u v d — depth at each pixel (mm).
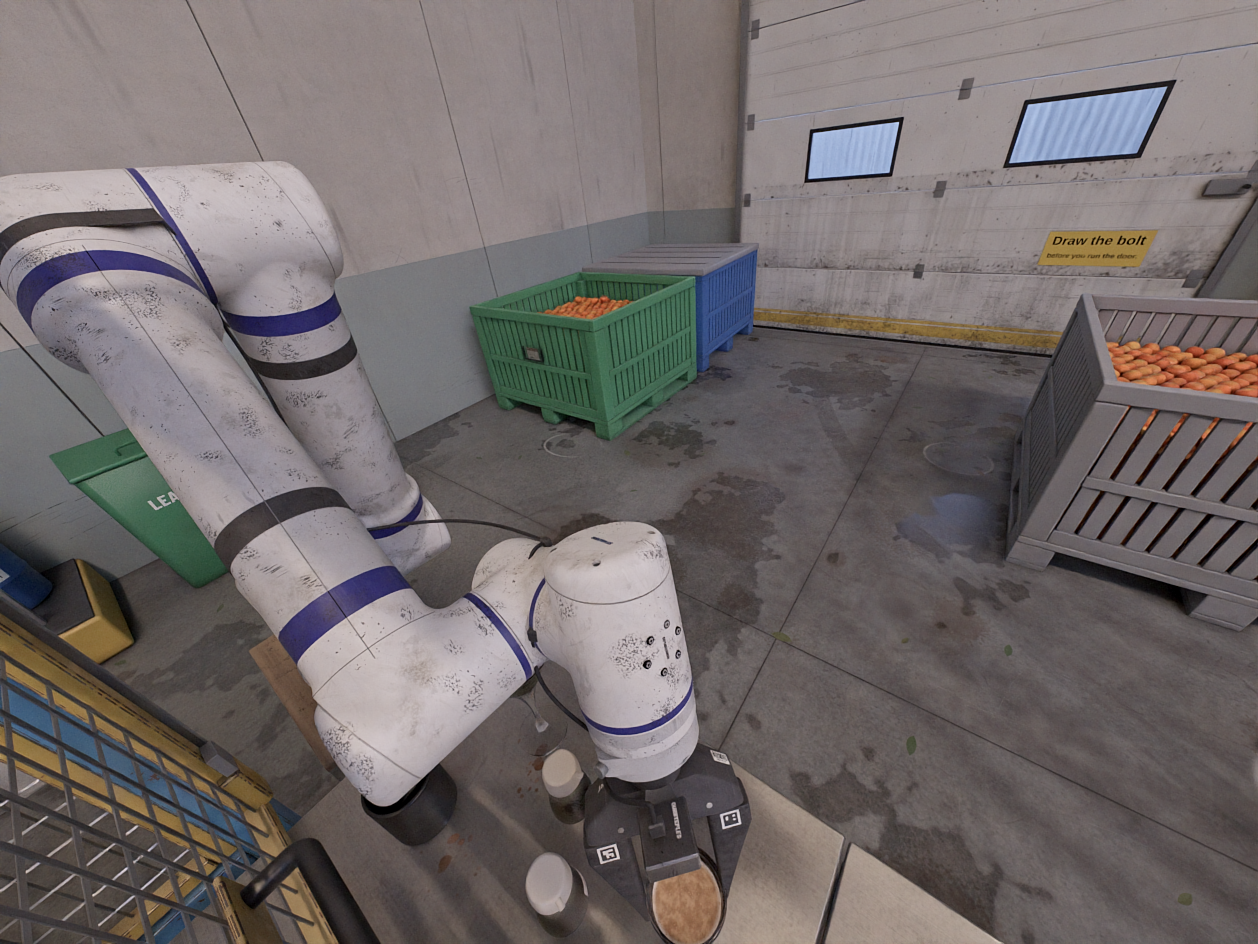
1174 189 2512
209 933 504
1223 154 2363
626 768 344
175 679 1639
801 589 1717
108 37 1705
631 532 351
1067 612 1533
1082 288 2928
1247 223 2412
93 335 376
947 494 2095
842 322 3902
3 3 1521
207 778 521
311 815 592
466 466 2710
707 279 3264
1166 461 1320
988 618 1541
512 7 2885
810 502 2138
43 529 1915
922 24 2746
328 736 307
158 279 407
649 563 314
